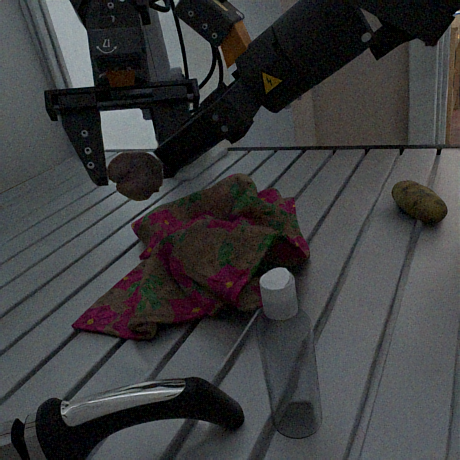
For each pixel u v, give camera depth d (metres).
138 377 0.404
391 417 0.325
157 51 0.801
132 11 0.454
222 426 0.333
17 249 0.699
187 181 0.845
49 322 0.506
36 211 0.839
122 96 0.445
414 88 1.023
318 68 0.325
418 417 0.321
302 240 0.566
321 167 0.812
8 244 0.723
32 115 1.039
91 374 0.427
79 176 0.993
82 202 0.840
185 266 0.476
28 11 0.993
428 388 0.342
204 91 1.284
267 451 0.317
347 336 0.406
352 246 0.543
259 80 0.335
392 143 1.118
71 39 1.406
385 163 0.759
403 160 0.757
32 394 0.408
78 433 0.300
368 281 0.474
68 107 0.424
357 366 0.373
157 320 0.448
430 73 0.994
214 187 0.628
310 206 0.659
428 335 0.391
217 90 0.323
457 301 0.423
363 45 0.316
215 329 0.446
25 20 1.005
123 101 0.446
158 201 0.794
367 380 0.360
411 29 0.299
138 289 0.525
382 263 0.499
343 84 1.102
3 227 0.800
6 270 0.641
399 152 0.811
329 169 0.777
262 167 0.844
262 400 0.358
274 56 0.326
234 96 0.312
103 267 0.602
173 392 0.313
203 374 0.394
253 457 0.320
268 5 0.947
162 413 0.310
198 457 0.322
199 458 0.321
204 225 0.485
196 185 0.818
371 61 1.049
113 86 0.428
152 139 1.454
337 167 0.779
